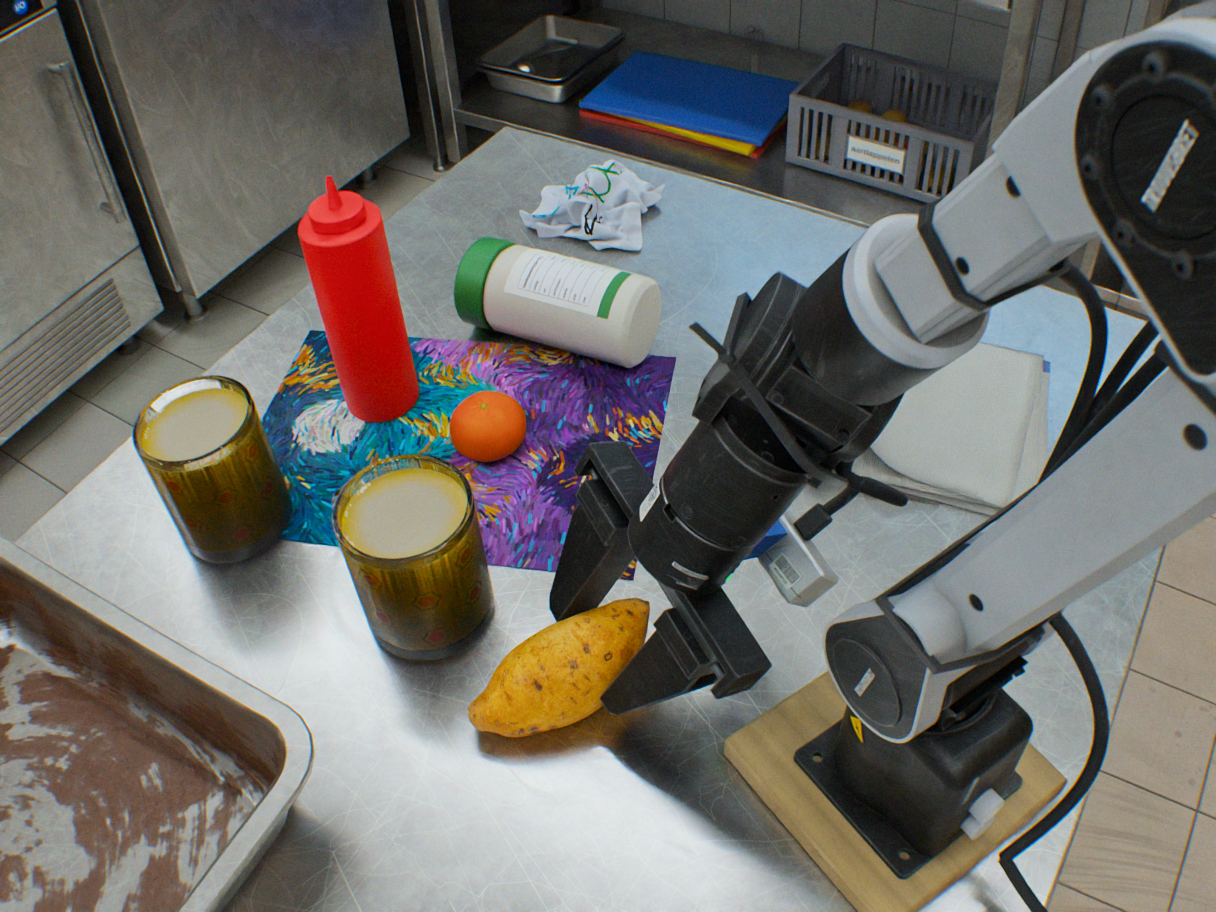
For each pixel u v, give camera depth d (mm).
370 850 556
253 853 491
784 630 645
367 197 2638
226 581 685
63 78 1762
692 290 873
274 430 779
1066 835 543
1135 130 227
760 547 568
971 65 2481
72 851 553
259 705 546
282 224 2301
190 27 1876
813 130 2203
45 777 585
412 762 593
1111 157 236
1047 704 600
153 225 2064
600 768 587
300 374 821
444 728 607
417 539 591
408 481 621
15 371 1911
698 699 615
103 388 2193
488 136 2816
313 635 654
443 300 877
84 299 2001
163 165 1951
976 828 509
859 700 469
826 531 696
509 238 933
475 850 555
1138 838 1432
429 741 602
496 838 560
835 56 2303
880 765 510
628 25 2817
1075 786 476
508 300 791
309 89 2215
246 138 2113
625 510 558
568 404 785
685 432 763
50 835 559
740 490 485
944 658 411
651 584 673
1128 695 1596
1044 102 269
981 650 411
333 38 2216
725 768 584
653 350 824
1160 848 1418
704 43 2724
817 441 469
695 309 856
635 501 561
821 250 905
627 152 2350
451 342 838
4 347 1862
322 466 752
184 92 1926
